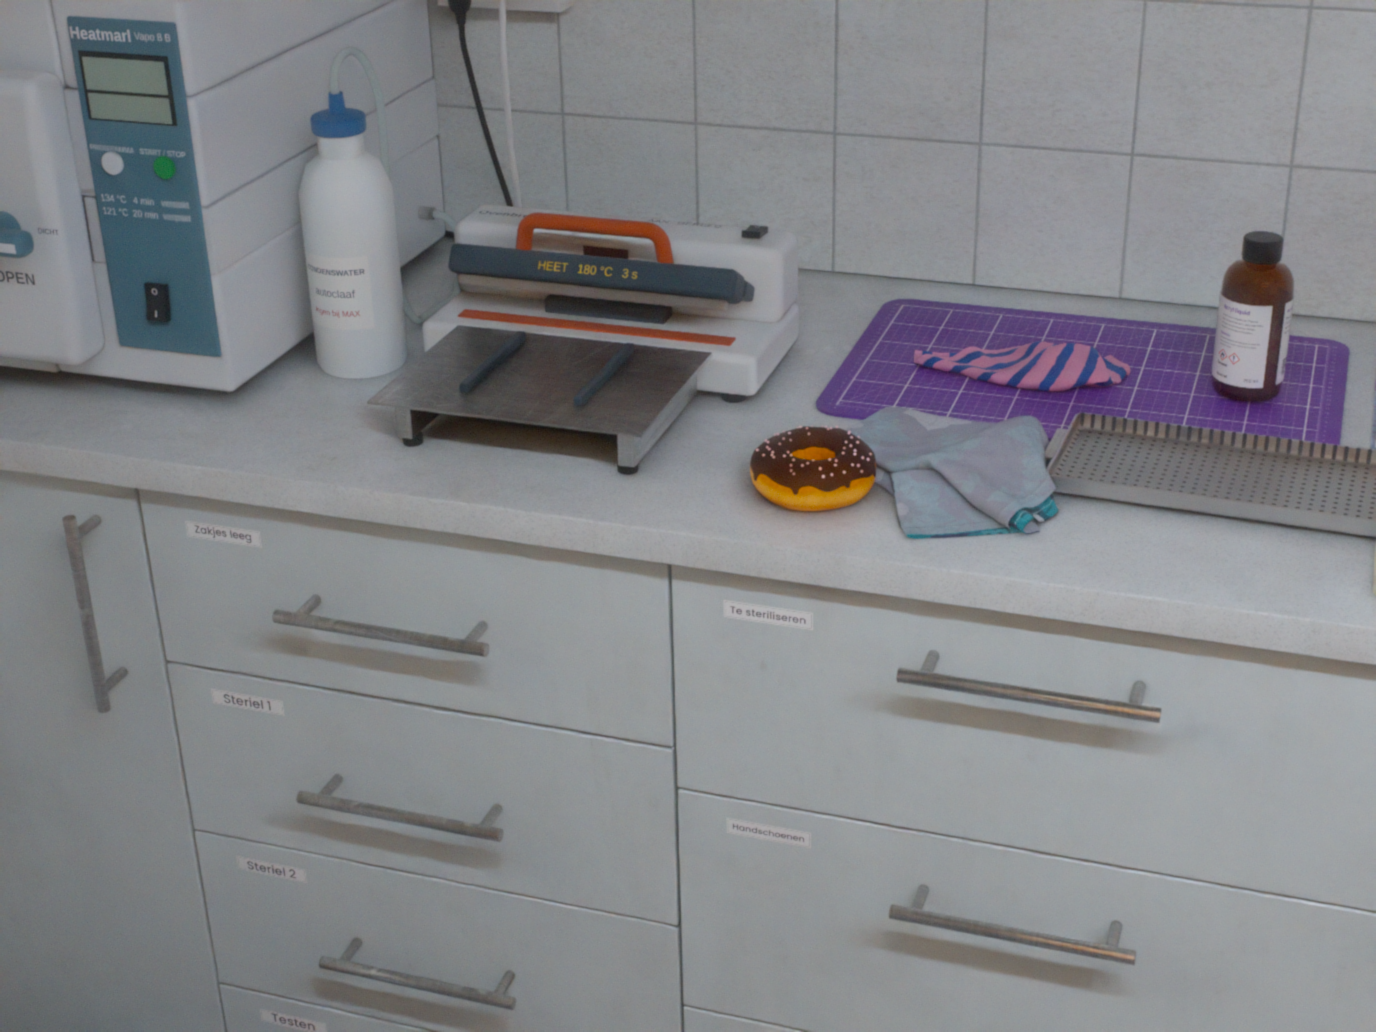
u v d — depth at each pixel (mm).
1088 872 1591
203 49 1668
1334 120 1846
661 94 2054
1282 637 1423
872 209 2034
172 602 1787
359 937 1899
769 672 1607
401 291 1852
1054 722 1540
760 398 1786
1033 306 1978
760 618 1586
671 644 1633
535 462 1675
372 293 1814
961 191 1995
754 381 1760
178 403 1806
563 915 1799
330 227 1780
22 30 1688
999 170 1972
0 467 1756
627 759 1695
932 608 1531
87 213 1750
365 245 1792
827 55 1978
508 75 2102
